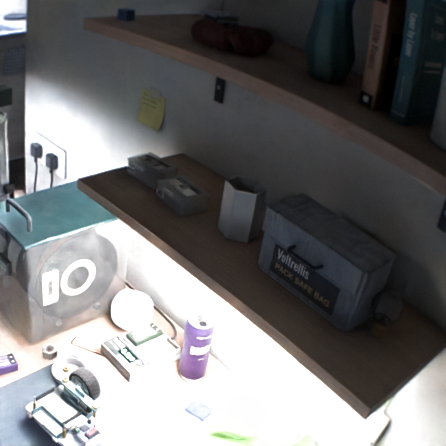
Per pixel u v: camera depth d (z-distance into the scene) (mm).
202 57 662
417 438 873
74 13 1237
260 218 888
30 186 1760
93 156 1412
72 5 1230
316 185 890
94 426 1042
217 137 1039
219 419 1130
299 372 1084
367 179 797
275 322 754
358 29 684
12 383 1171
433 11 463
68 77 1368
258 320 767
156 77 1107
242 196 845
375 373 690
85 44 1255
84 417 1070
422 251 757
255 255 869
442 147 513
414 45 484
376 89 556
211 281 821
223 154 1044
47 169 1632
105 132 1331
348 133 535
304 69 677
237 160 1020
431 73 532
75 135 1444
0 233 1146
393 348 728
